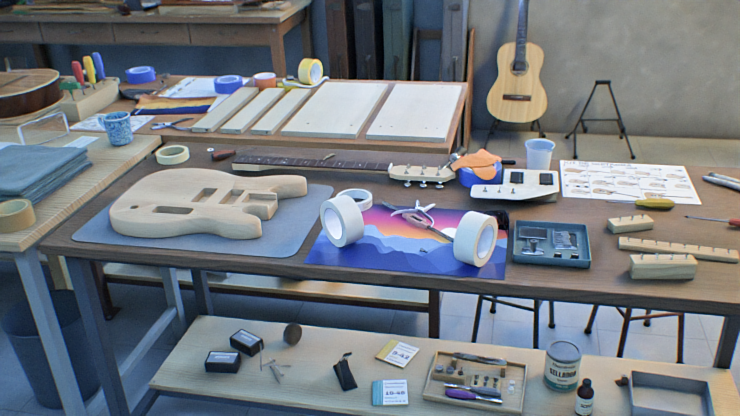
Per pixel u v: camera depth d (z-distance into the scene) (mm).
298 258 1586
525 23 4094
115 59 4969
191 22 3961
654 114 4329
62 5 4224
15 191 1836
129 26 4106
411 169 1946
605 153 4188
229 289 2716
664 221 1674
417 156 2098
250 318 2813
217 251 1624
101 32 4164
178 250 1641
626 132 4420
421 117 2357
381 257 1573
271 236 1679
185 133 2360
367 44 4075
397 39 4023
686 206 1739
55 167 1970
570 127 4483
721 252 1515
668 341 2578
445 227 1688
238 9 4075
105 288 2822
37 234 1773
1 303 2983
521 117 4212
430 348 2304
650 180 1882
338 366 2196
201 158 2152
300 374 2213
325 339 2370
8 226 1748
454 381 2135
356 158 2103
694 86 4200
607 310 2765
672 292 1407
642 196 1797
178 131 2380
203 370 2250
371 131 2256
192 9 3957
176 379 2215
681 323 2379
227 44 4048
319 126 2317
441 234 1638
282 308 2867
